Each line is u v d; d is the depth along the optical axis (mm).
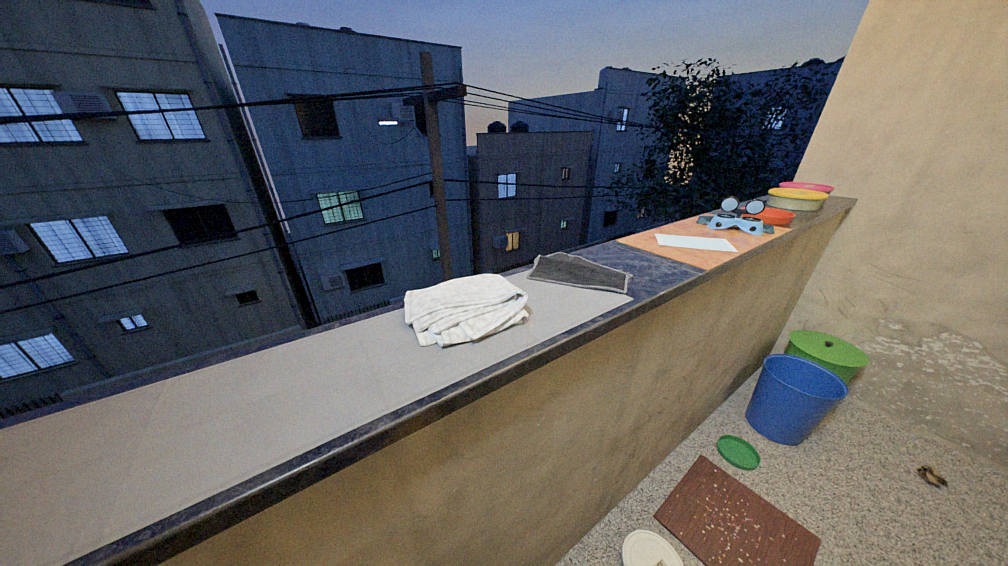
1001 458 1150
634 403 764
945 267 1139
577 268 626
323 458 287
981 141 1015
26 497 257
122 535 232
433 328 438
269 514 300
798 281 1338
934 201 1121
